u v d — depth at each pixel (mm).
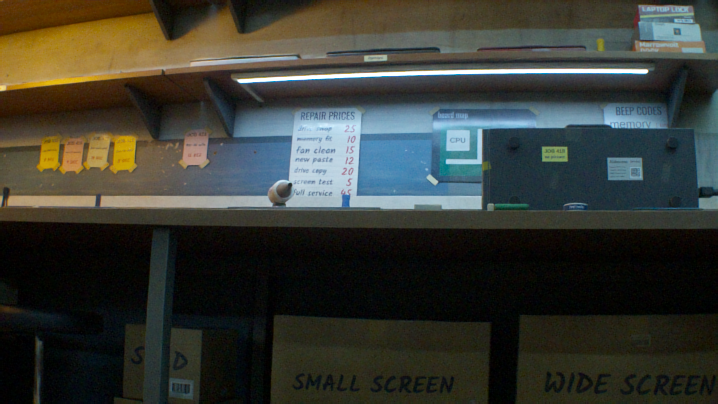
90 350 2050
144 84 1950
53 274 2134
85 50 2282
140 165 2133
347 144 1986
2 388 1866
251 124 2071
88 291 2090
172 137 2126
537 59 1647
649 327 1518
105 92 2027
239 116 2086
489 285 1822
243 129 2074
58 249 2087
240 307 1966
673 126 1756
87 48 2282
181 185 2085
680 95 1662
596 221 1121
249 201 1997
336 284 1916
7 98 2085
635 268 1693
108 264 2034
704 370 1465
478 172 1886
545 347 1567
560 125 1863
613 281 1700
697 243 1293
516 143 1279
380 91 1959
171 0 2147
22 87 1985
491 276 1775
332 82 1899
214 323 1974
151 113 2081
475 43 1964
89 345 2054
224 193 2047
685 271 1660
